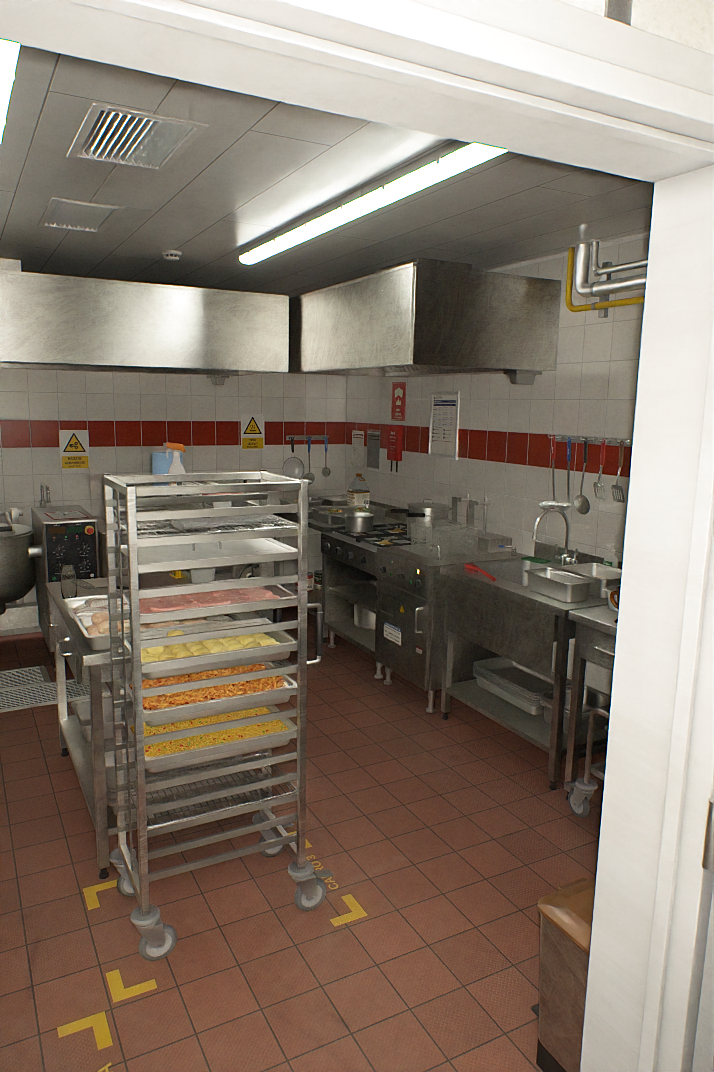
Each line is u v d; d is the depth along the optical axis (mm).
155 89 2086
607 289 3787
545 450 4414
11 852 2987
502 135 1041
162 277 5254
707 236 1169
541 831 3200
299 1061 2061
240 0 703
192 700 2403
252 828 2530
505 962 2441
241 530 2337
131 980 2339
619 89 904
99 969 2382
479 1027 2184
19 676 4881
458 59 815
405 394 5725
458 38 793
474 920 2638
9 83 1885
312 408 6448
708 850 1232
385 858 2990
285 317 4998
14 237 4033
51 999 2259
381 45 786
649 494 1300
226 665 2411
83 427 5604
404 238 3895
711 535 1196
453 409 5186
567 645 3426
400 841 3109
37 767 3680
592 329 4031
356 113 971
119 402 5695
